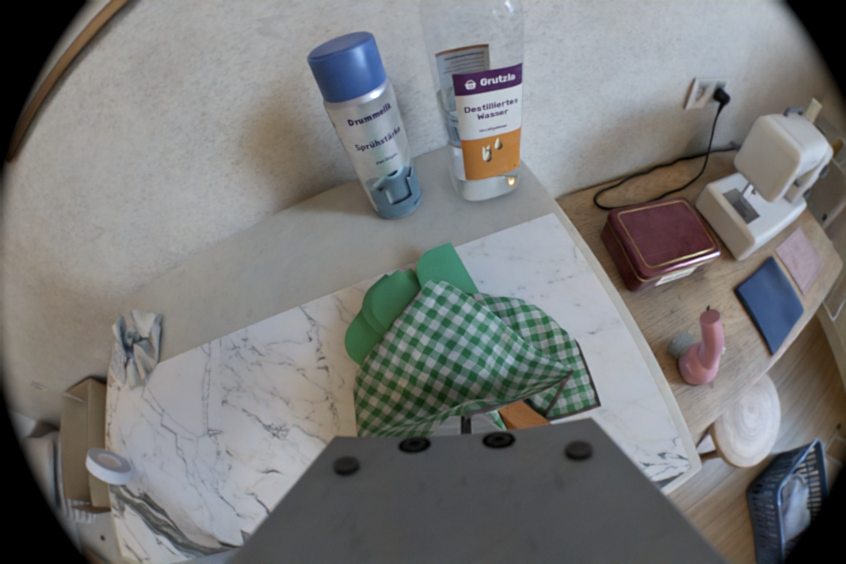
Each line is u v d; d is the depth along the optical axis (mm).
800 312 344
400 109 352
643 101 429
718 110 437
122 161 238
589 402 221
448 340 228
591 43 318
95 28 94
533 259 295
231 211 383
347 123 234
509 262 298
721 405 337
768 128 264
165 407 277
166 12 142
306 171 382
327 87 205
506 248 306
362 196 381
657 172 583
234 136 297
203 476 231
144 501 212
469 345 227
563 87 380
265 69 248
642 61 352
